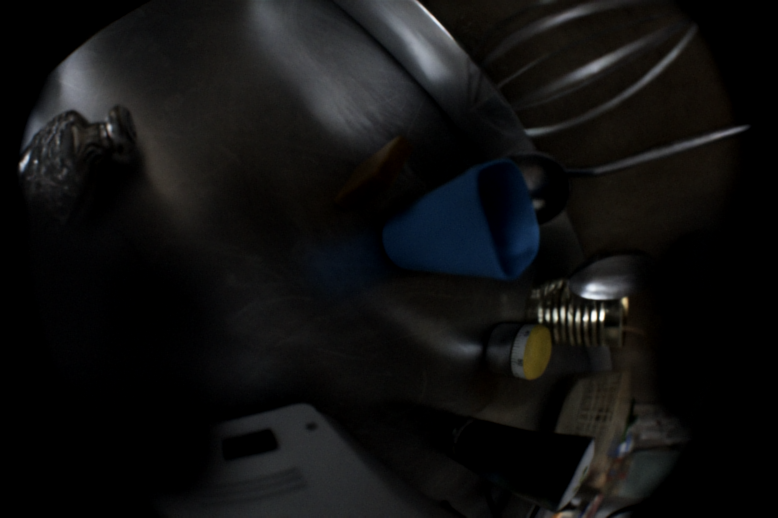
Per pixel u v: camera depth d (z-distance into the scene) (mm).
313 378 150
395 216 183
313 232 169
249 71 154
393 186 215
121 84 92
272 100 164
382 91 228
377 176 137
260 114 157
